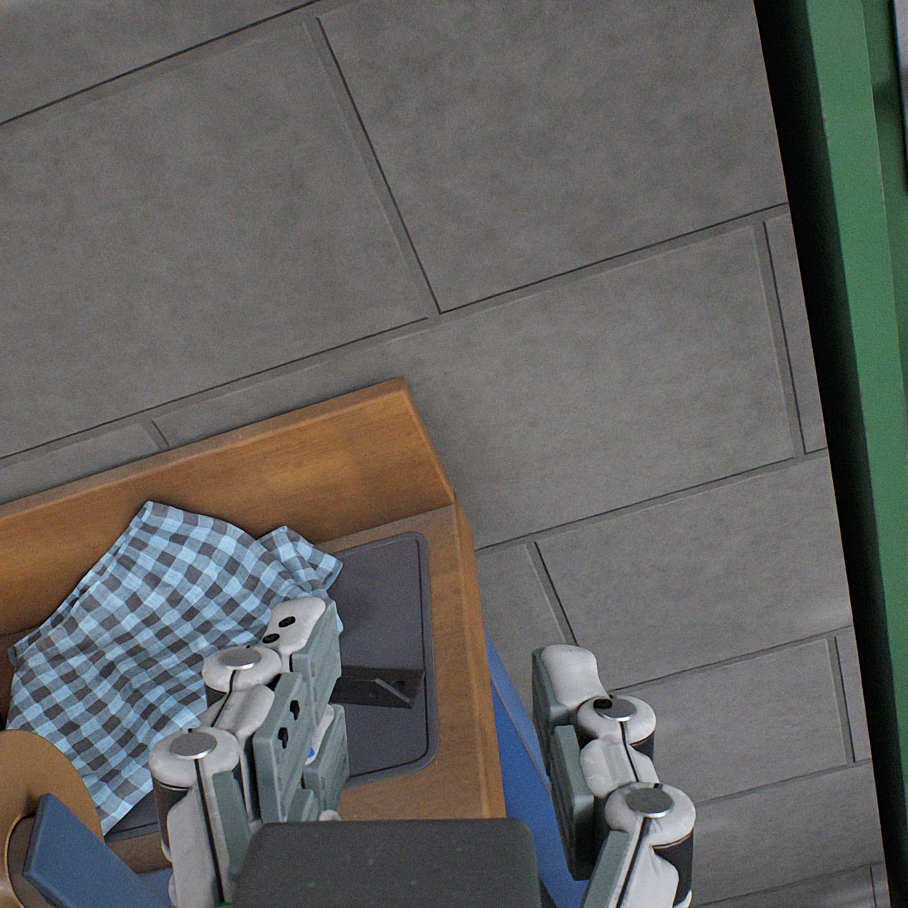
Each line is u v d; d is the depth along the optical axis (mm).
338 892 110
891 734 1026
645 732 206
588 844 189
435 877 112
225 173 606
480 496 769
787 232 652
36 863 397
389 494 719
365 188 618
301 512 724
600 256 655
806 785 1026
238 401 705
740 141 613
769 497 787
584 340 692
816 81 596
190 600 725
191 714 627
